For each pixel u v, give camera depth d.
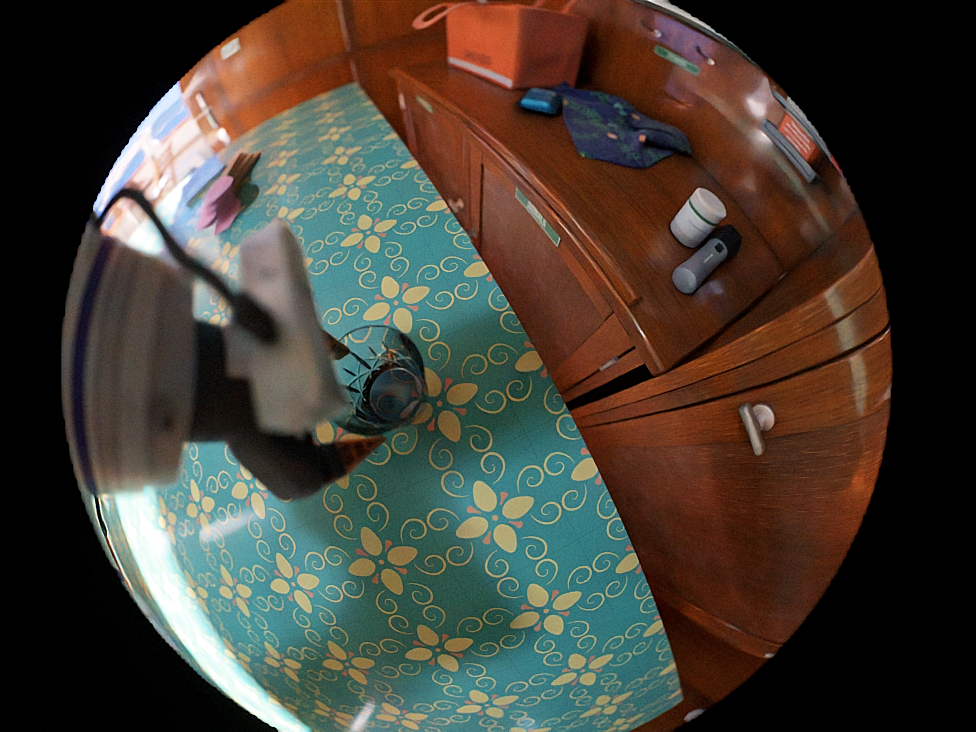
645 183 0.330
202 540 0.218
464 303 0.307
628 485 0.470
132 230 1.609
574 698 0.171
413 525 0.245
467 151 0.448
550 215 0.308
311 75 0.520
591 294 0.346
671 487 0.333
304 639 0.194
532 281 0.507
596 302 0.344
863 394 0.051
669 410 0.289
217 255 0.339
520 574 0.231
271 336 0.075
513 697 0.178
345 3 0.253
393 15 0.399
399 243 0.331
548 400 0.279
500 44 0.323
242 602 0.199
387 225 0.340
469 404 0.278
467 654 0.202
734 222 0.324
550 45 0.308
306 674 0.172
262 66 0.358
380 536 0.240
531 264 0.477
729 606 0.210
